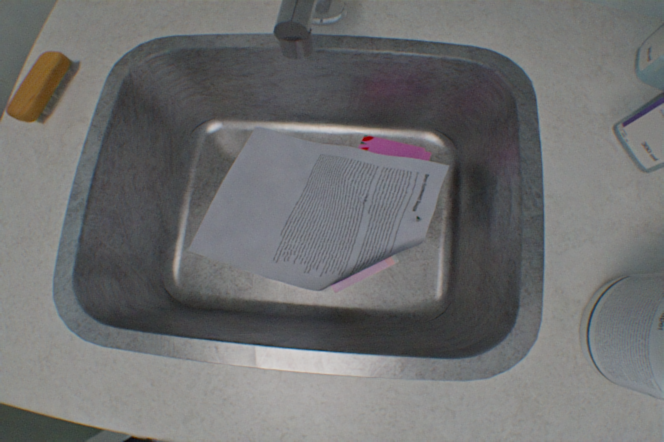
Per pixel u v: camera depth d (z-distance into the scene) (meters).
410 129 0.505
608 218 0.325
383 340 0.357
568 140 0.340
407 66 0.377
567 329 0.307
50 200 0.338
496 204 0.373
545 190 0.331
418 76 0.393
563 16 0.370
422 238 0.462
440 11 0.371
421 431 0.294
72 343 0.312
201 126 0.509
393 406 0.299
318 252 0.480
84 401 0.301
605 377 0.284
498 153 0.377
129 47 0.370
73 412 0.299
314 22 0.364
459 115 0.448
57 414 0.299
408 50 0.358
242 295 0.474
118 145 0.368
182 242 0.488
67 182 0.341
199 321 0.377
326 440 0.294
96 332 0.311
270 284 0.476
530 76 0.354
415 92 0.424
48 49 0.375
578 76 0.354
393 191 0.435
